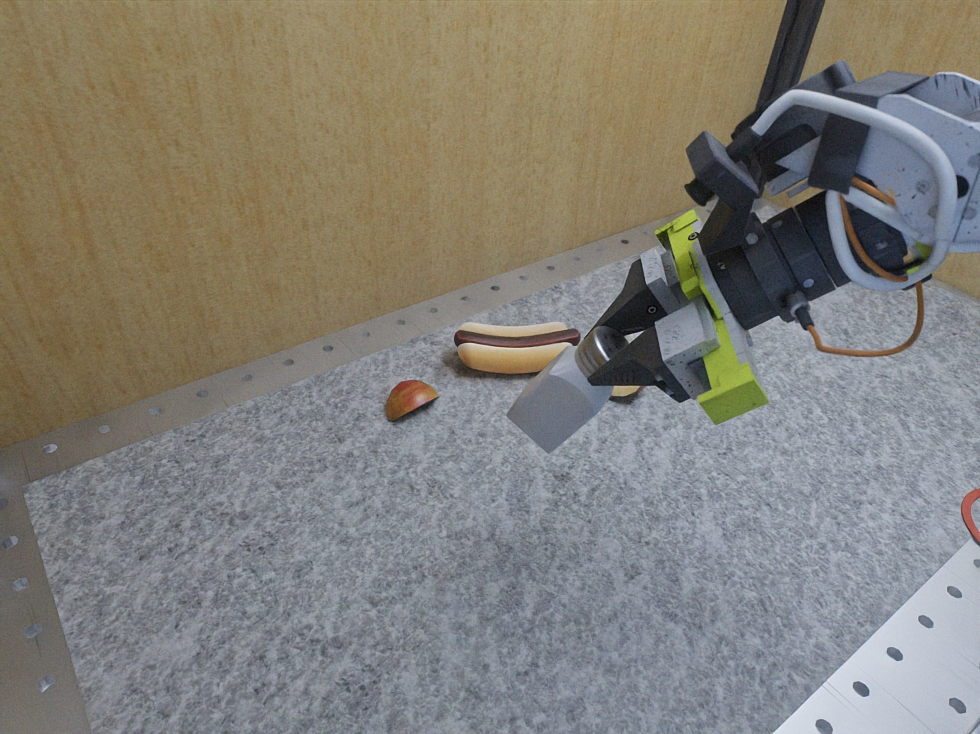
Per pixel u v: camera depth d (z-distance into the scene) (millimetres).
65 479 665
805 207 405
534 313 920
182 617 561
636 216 1113
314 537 627
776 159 399
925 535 664
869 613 595
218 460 693
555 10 804
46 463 681
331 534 631
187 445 707
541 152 913
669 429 760
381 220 819
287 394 773
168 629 553
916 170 342
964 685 551
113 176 618
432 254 896
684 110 1041
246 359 811
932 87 379
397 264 870
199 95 624
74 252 633
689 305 427
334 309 849
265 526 634
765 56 1088
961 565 641
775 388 824
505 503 669
